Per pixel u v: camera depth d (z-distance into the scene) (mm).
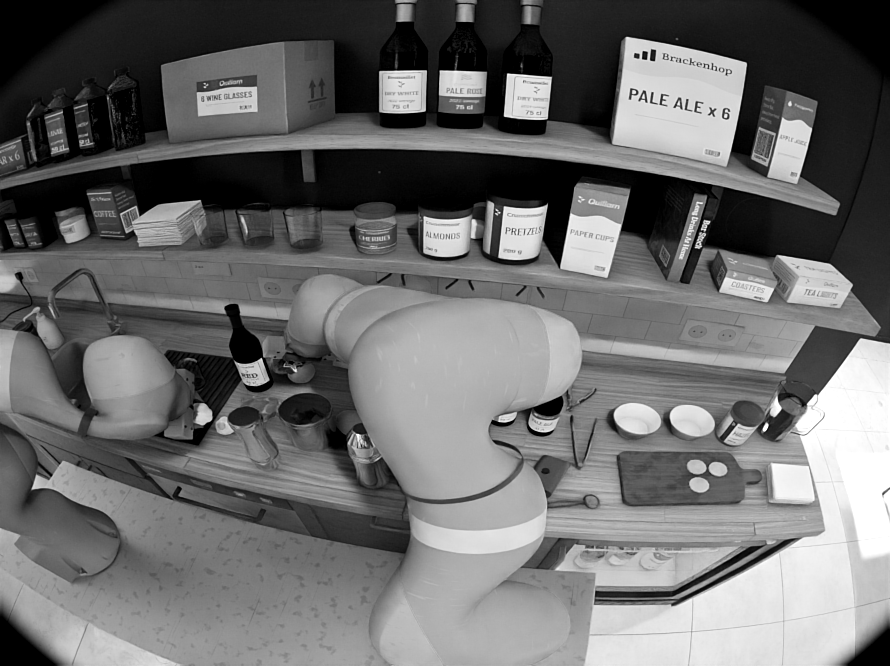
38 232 947
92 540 790
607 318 1222
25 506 636
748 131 781
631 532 888
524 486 442
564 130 770
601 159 657
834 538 1608
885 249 875
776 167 626
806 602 1346
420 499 427
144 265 1320
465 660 425
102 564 794
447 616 432
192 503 1126
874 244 877
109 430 520
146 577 808
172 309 1447
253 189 1087
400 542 1137
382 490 978
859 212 831
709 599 1459
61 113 702
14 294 1558
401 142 686
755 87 695
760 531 857
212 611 768
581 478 1013
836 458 2032
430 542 440
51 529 684
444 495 414
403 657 440
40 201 1166
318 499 949
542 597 503
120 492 998
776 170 631
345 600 835
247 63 609
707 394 1239
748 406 1047
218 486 1077
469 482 409
